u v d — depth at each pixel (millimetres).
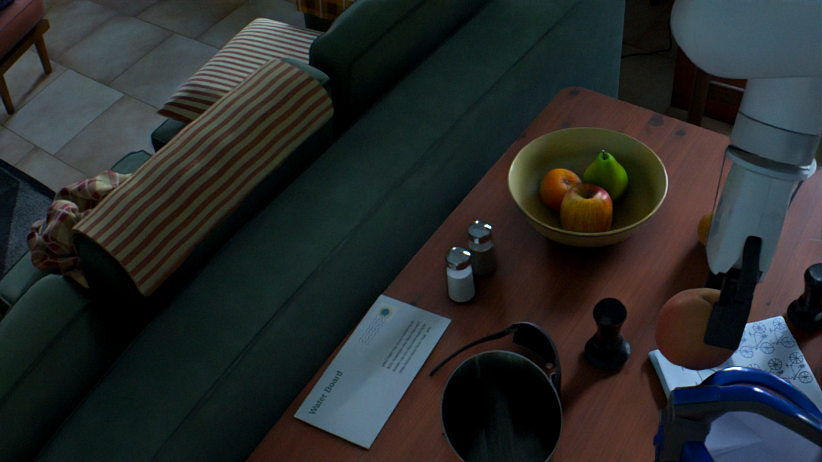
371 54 1467
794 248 1382
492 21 1634
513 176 1322
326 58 1422
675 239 1365
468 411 884
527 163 1363
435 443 1069
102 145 2367
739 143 792
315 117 1328
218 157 1184
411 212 1370
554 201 1339
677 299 845
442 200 1453
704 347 824
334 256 1224
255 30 1963
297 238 1208
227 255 1170
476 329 1200
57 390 974
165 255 1094
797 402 887
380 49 1487
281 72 1319
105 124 2431
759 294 1308
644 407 1148
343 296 1254
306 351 1201
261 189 1302
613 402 1147
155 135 1823
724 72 713
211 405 1032
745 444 825
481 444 941
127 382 998
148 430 962
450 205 1486
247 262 1164
